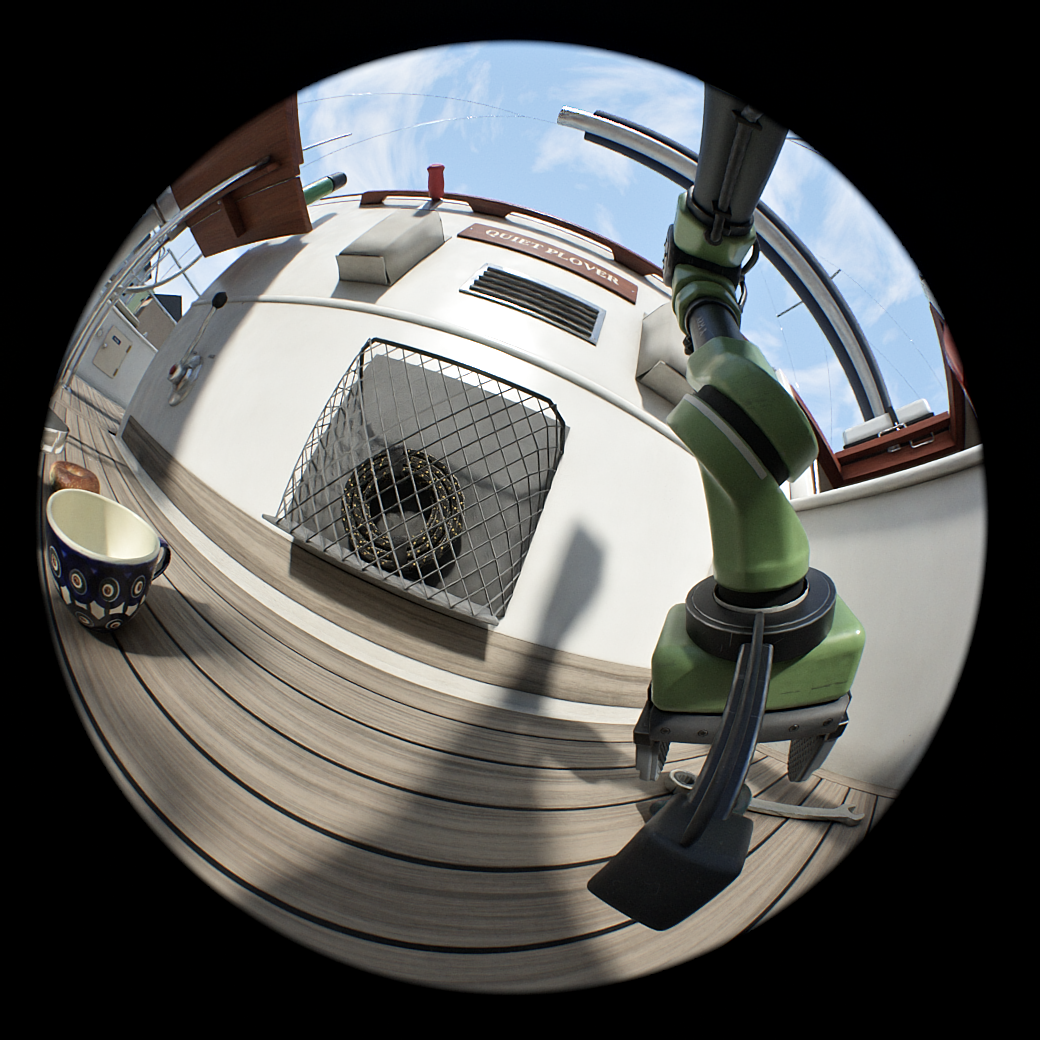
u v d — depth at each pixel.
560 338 0.384
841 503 0.226
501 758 0.164
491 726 0.213
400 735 0.151
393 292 0.340
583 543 0.339
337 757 0.098
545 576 0.323
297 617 0.254
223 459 0.250
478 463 0.323
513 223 0.439
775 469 0.059
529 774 0.150
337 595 0.267
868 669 0.094
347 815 0.060
